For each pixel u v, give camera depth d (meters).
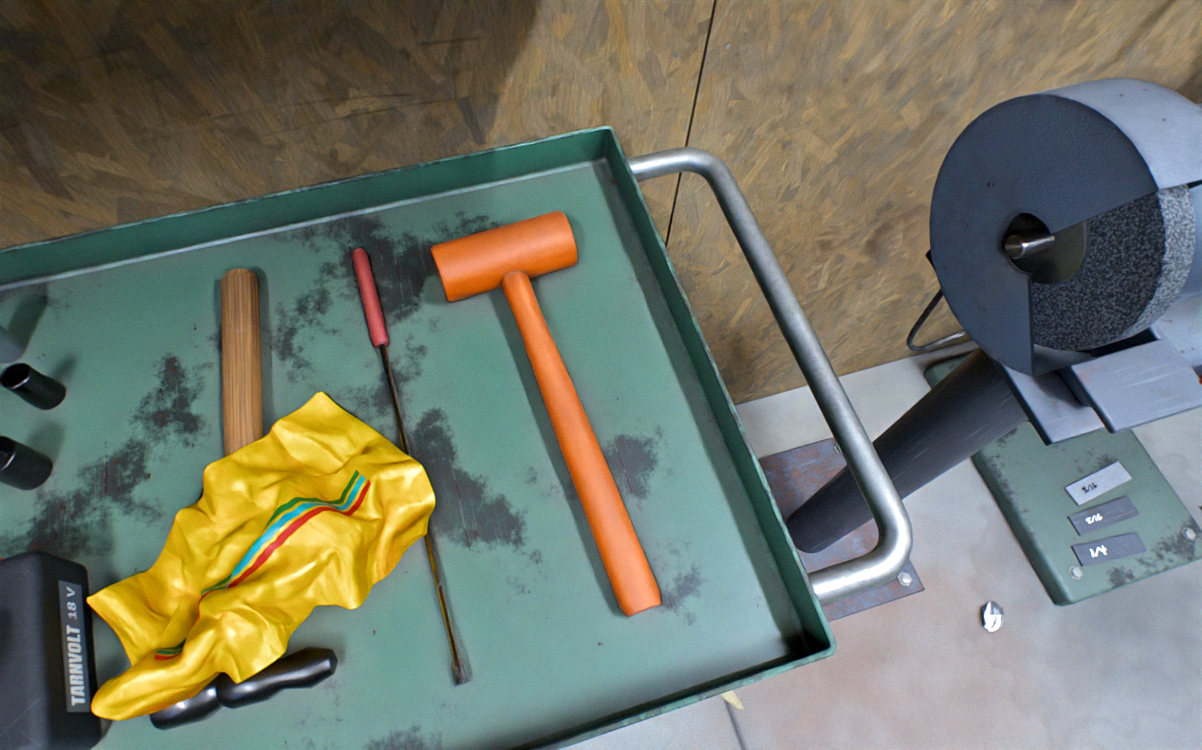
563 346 0.552
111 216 0.576
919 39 0.675
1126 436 1.434
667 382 0.540
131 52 0.464
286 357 0.542
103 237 0.550
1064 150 0.392
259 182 0.591
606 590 0.468
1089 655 1.287
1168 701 1.255
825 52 0.653
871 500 0.477
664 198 0.778
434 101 0.571
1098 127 0.369
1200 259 0.420
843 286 1.124
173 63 0.479
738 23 0.593
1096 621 1.314
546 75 0.581
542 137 0.641
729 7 0.575
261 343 0.547
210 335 0.549
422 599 0.463
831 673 1.262
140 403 0.521
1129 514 1.354
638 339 0.557
